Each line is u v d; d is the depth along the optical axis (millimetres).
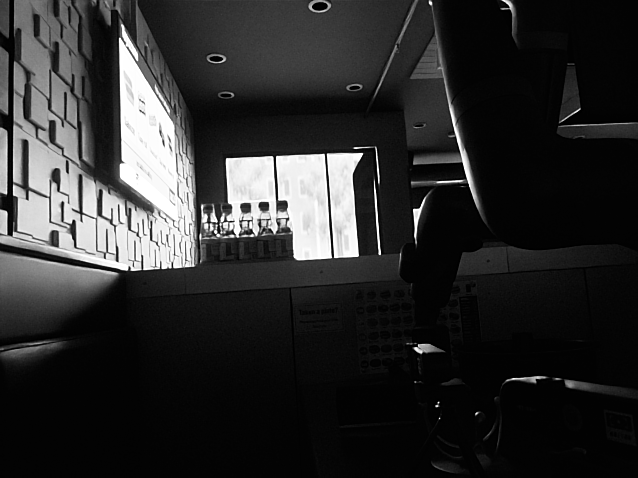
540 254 1444
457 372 1362
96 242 2502
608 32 644
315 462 688
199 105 5427
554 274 1453
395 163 5922
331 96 5441
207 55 4373
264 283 1371
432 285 960
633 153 637
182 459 1309
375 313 1382
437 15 762
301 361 1365
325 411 994
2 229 978
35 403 741
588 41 638
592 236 641
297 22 3961
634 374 1435
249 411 1338
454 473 604
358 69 4848
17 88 1787
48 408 780
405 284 1414
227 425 1329
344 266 1394
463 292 1410
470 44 693
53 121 2080
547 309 1438
